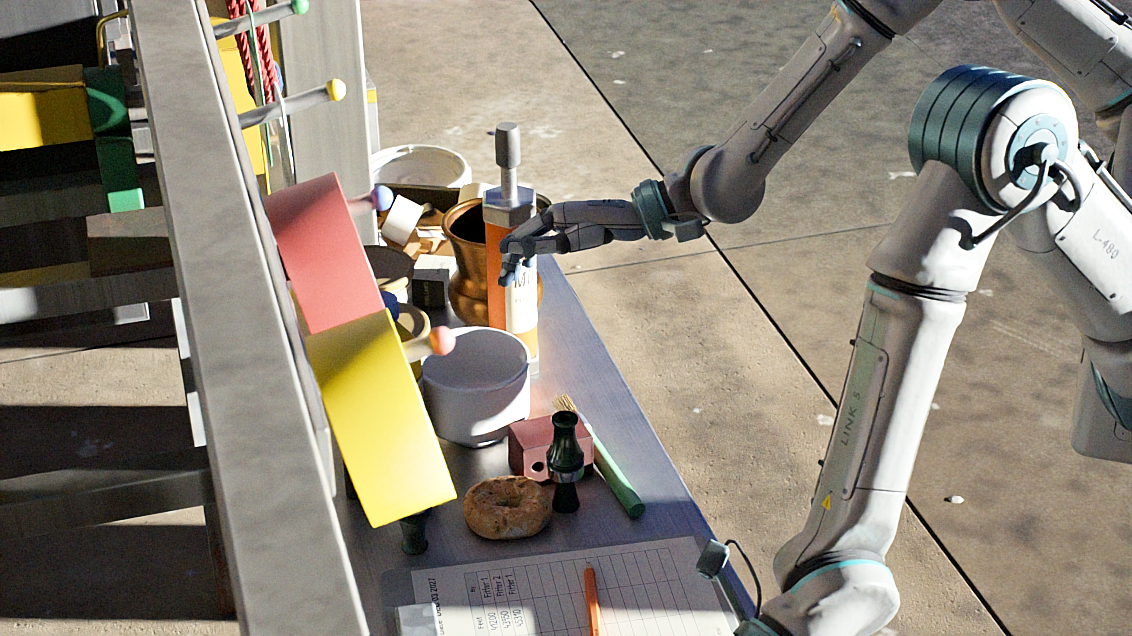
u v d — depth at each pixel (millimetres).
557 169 4222
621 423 1784
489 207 1748
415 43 4939
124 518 2216
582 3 5199
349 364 860
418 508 889
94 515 2200
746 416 3290
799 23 5038
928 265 1104
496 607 1530
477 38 4966
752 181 1656
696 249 3863
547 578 1563
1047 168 1087
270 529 736
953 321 1120
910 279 1105
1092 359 1249
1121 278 1189
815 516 1177
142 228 2214
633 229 1679
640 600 1535
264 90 1441
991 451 3183
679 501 1668
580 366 1879
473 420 1682
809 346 3505
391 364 857
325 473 828
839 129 4403
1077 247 1162
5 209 2326
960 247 1113
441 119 4484
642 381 3400
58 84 2177
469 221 1938
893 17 1575
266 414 811
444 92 4635
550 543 1615
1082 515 3014
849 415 1155
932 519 3010
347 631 679
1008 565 2899
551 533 1628
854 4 1584
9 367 3471
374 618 1527
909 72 4716
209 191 1013
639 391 3369
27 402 3361
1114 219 1171
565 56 4842
